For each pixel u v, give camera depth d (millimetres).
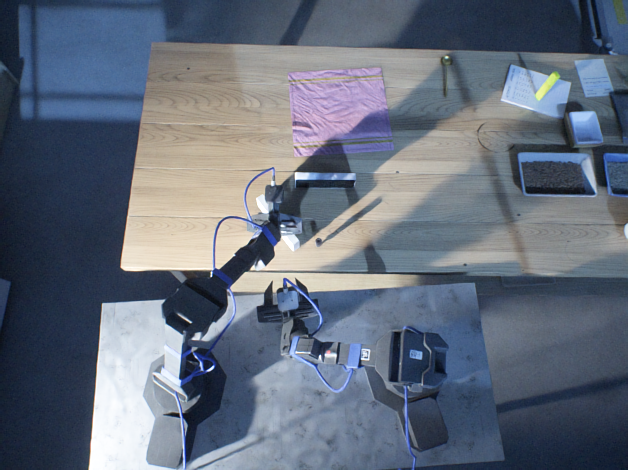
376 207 1454
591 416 2157
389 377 874
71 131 2529
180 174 1468
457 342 1304
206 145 1502
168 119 1527
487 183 1491
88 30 2736
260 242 1109
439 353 874
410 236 1428
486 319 2281
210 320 916
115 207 2402
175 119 1528
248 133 1520
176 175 1466
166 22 2771
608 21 2875
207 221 1423
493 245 1427
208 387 1235
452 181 1489
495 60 1639
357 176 1485
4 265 2291
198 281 965
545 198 1481
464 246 1423
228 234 1412
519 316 2291
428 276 2042
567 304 2317
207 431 1214
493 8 2879
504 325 2275
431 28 2817
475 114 1569
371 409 1243
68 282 2275
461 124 1555
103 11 2782
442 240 1427
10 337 2187
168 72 1583
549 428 2135
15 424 2072
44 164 2464
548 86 1513
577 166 1512
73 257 2314
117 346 1273
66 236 2346
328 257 1399
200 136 1512
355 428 1227
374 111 1559
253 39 2752
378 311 1324
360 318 1316
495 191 1483
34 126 2531
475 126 1554
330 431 1223
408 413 1191
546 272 1405
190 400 1159
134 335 1283
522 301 2315
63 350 2176
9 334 2191
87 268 2299
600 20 2749
